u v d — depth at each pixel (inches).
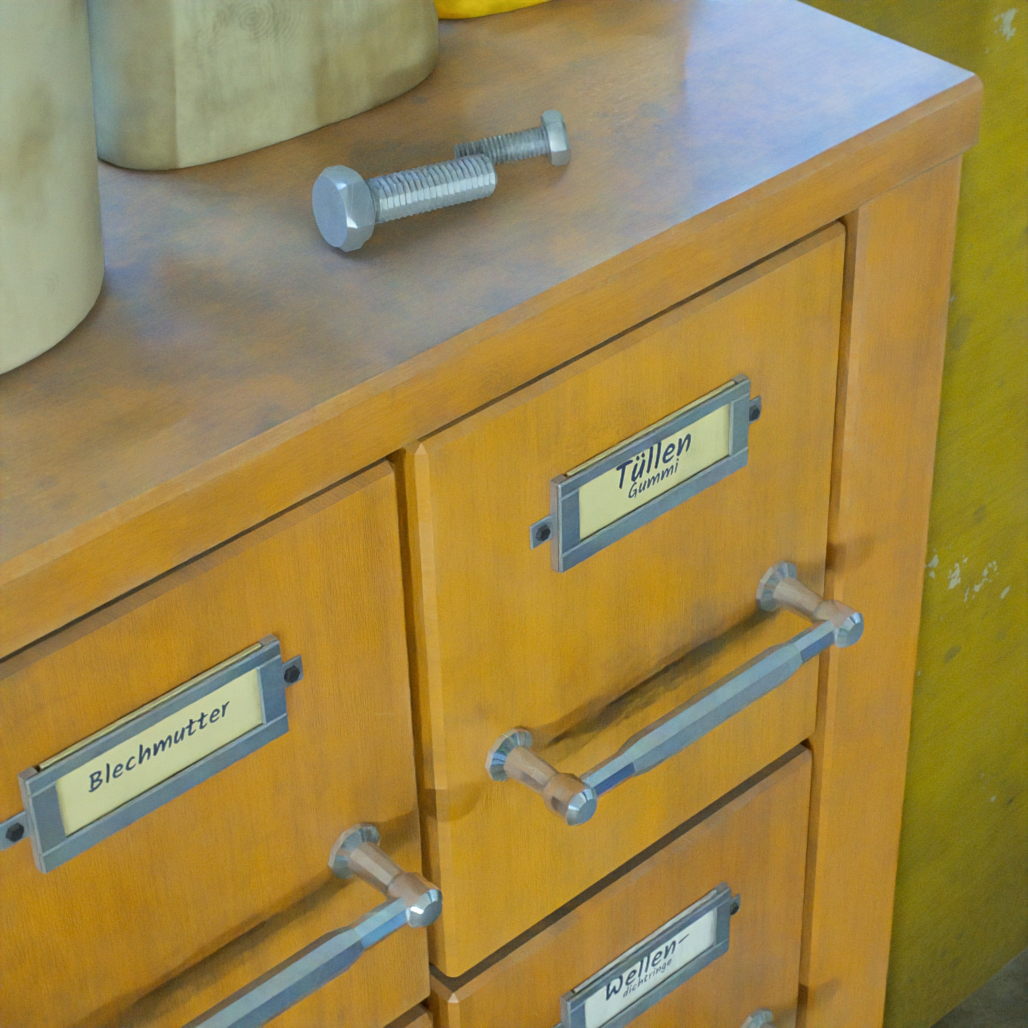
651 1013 32.40
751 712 30.75
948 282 29.37
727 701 27.90
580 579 27.02
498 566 25.92
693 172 26.00
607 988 31.18
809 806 33.25
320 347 23.46
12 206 22.15
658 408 26.63
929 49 64.44
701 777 30.61
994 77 67.08
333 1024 27.53
